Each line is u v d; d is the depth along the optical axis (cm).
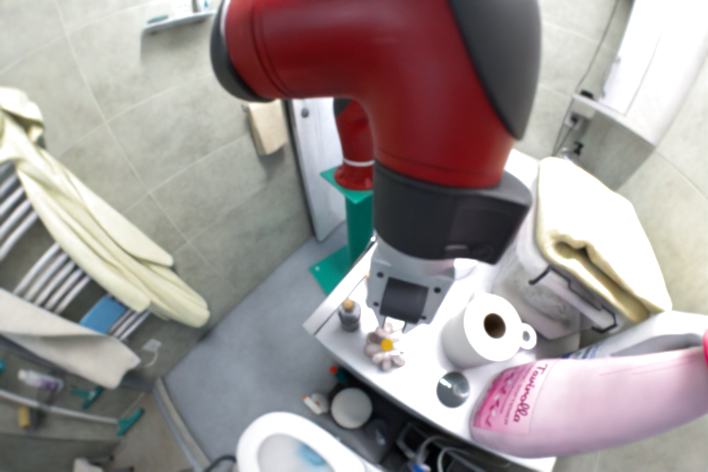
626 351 12.0
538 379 16.7
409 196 10.2
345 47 6.7
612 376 8.0
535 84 5.8
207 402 79.1
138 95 36.4
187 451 54.8
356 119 50.9
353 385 93.6
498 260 11.5
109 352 44.3
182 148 58.8
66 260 31.0
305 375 96.2
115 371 44.7
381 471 42.4
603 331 17.0
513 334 23.8
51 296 25.9
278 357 101.8
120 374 46.6
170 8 27.6
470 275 41.8
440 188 9.2
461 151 7.8
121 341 50.8
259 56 7.6
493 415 18.8
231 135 73.7
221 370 92.8
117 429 47.9
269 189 106.7
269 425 49.3
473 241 11.3
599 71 40.8
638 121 20.0
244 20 6.2
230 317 115.3
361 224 89.8
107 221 38.4
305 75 8.4
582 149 61.7
